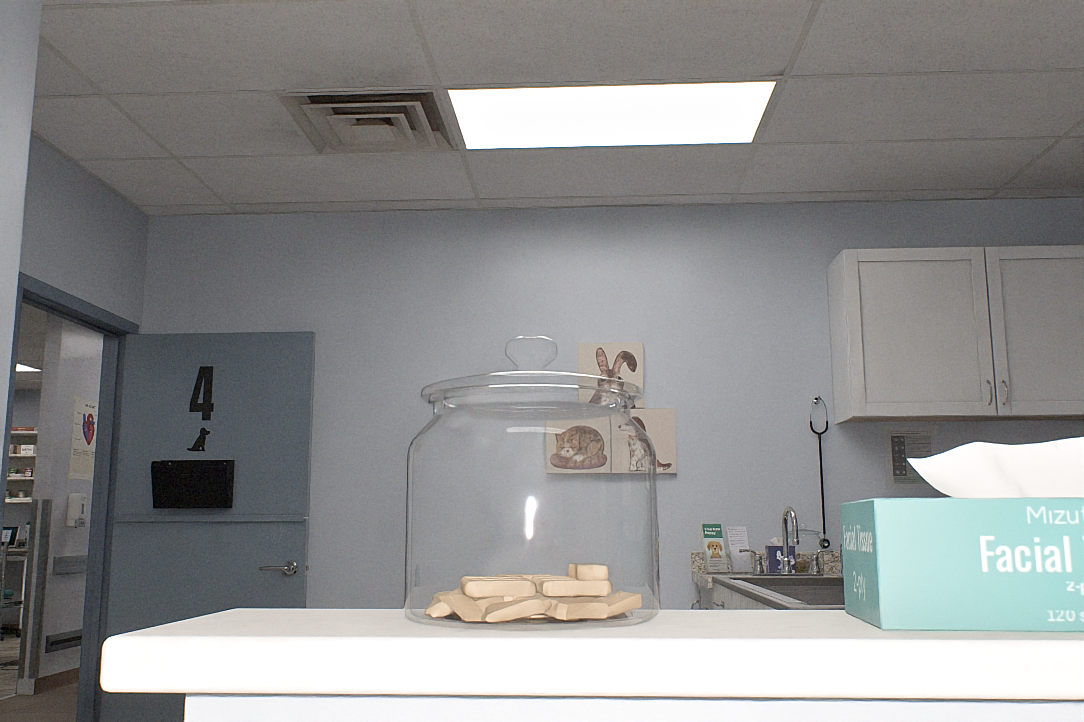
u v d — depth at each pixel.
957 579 0.563
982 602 0.560
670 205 4.808
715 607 3.809
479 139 3.990
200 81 3.475
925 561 0.567
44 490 6.956
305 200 4.734
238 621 0.626
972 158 4.211
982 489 0.621
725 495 4.571
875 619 0.579
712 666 0.518
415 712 0.571
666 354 4.695
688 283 4.746
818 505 4.540
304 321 4.823
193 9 2.994
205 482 4.461
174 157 4.177
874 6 2.984
